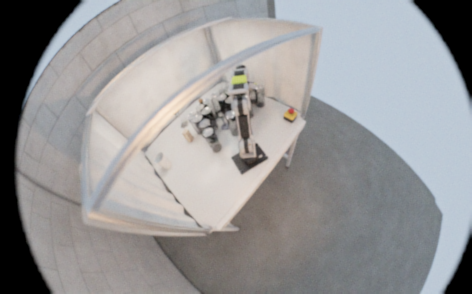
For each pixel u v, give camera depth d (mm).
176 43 669
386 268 887
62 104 274
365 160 1566
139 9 328
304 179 1595
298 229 1373
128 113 713
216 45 862
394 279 749
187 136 878
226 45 826
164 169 880
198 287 1190
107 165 335
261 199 1567
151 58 613
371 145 1642
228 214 715
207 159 865
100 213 150
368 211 1290
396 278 740
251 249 1349
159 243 1450
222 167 829
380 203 1288
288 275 1172
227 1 714
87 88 411
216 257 1344
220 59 996
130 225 226
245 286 1170
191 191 790
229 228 1041
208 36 773
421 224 918
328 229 1314
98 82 466
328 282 1046
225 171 816
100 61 387
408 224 1025
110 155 409
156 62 660
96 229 685
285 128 891
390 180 1370
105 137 459
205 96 1149
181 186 811
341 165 1595
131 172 519
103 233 741
